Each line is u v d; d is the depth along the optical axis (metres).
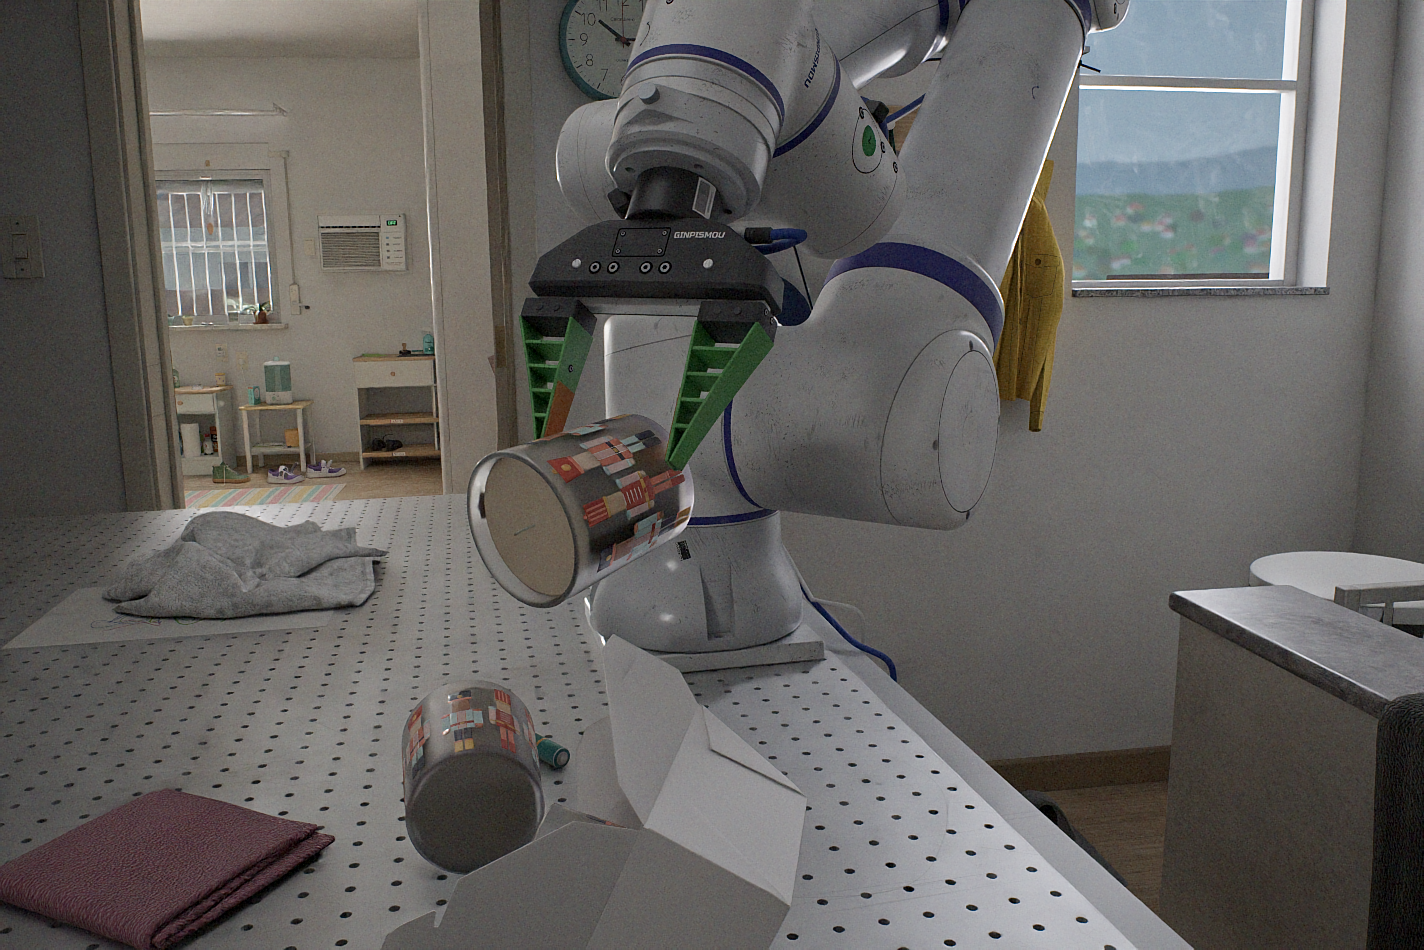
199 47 6.532
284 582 1.085
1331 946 1.074
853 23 1.003
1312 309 2.393
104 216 1.993
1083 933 0.537
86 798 0.692
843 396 0.797
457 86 3.262
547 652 0.964
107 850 0.595
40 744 0.776
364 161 7.045
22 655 0.968
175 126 6.843
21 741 0.781
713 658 0.911
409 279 7.213
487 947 0.391
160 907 0.540
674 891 0.403
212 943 0.537
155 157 6.873
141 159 2.063
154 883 0.566
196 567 1.083
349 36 6.342
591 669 0.920
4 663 0.947
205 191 6.869
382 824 0.657
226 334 7.103
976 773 0.722
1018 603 2.410
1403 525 2.352
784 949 0.529
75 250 2.007
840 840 0.632
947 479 0.791
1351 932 1.045
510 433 2.255
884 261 0.858
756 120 0.604
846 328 0.831
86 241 2.007
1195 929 1.316
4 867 0.581
